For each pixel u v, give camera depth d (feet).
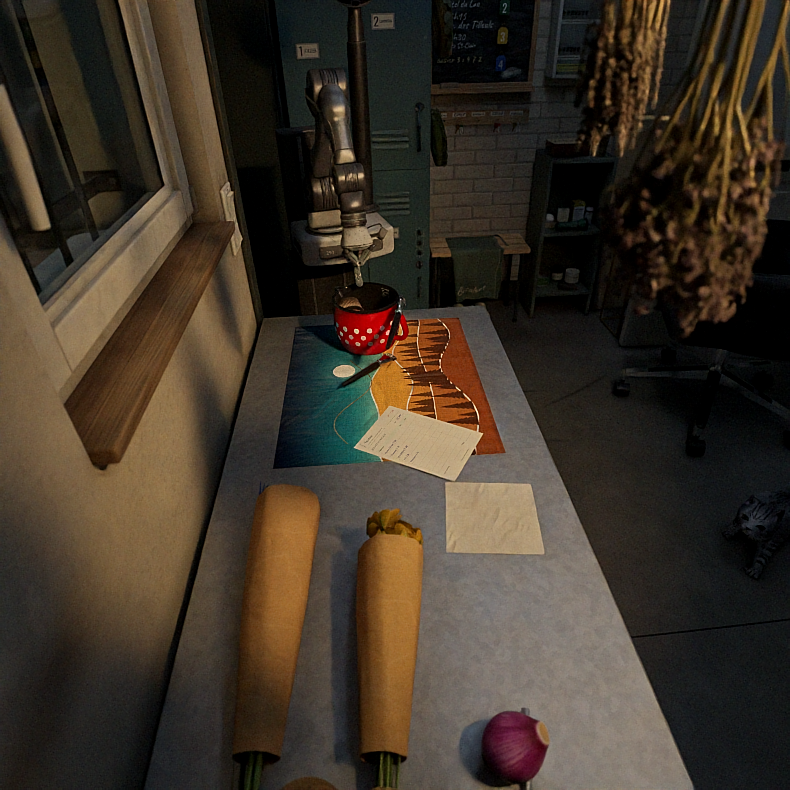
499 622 2.418
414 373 4.052
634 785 1.878
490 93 8.819
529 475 3.163
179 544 2.655
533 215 9.739
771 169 1.205
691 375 7.912
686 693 4.733
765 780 4.141
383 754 1.921
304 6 6.462
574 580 2.581
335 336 4.531
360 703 1.993
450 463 3.250
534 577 2.603
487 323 4.649
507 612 2.457
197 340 3.150
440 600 2.518
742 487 6.729
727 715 4.561
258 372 4.126
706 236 1.286
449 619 2.438
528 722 1.890
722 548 5.991
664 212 1.246
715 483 6.801
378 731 1.882
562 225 9.431
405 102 7.194
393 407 3.716
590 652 2.289
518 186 9.776
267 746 1.866
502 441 3.412
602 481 6.897
